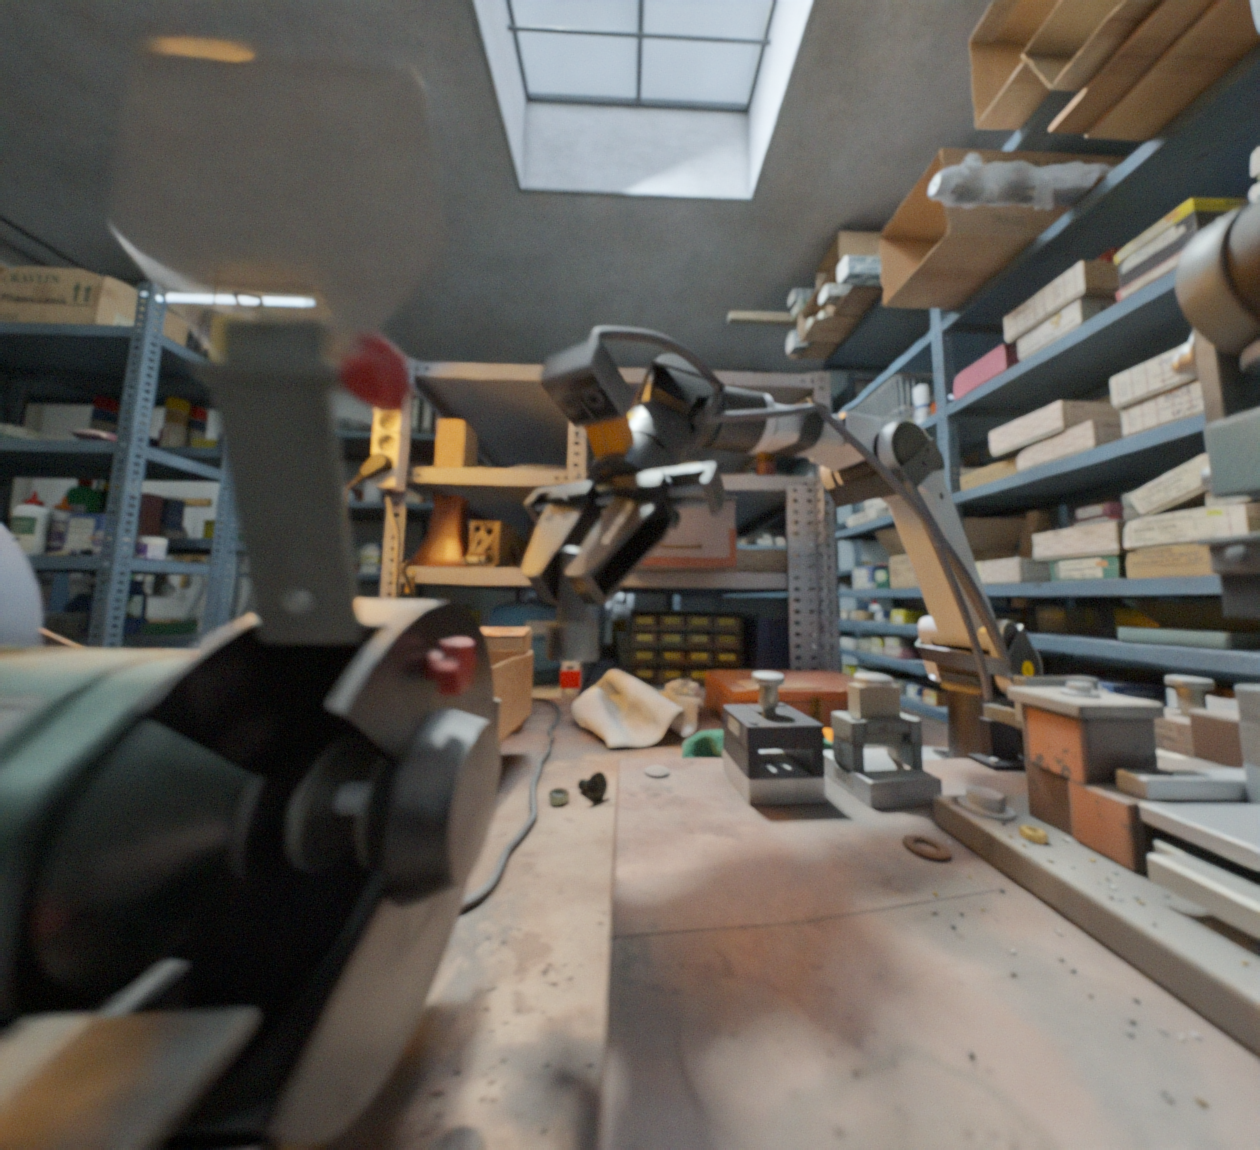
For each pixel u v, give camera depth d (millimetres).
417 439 2869
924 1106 116
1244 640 782
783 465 3301
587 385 234
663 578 873
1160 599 882
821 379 923
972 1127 111
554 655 221
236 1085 132
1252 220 191
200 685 125
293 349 119
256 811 146
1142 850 189
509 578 863
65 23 1274
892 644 1707
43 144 1620
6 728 127
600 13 1540
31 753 122
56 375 1450
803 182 1724
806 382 927
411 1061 176
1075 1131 111
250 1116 117
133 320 1295
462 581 858
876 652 1824
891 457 396
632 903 192
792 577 874
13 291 1204
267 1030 152
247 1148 105
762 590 1353
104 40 1312
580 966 223
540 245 2049
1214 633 796
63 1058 77
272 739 152
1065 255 1165
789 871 217
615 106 1807
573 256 2112
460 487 1032
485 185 1755
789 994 149
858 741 305
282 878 158
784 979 154
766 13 1534
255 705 145
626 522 230
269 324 119
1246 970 139
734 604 3236
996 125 1161
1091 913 175
